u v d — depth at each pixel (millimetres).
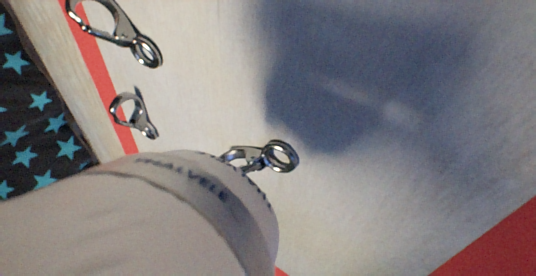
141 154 101
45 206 60
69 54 338
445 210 177
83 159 538
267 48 176
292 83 182
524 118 124
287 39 165
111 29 257
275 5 156
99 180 74
